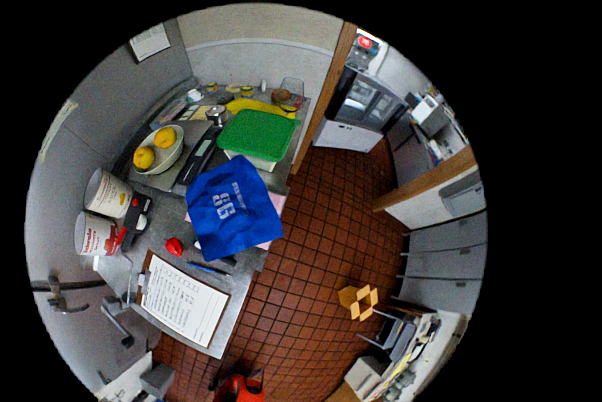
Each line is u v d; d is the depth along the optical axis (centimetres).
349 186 136.9
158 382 67.6
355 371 81.5
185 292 36.4
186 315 35.3
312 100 53.0
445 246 48.7
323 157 142.3
